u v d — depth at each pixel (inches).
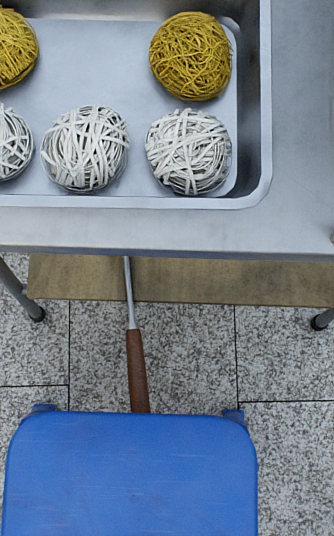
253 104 29.04
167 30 29.57
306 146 30.06
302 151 30.02
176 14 30.84
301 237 29.33
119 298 48.36
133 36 30.83
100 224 29.32
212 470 39.85
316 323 57.74
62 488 39.56
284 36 30.97
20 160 28.88
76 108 29.39
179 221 29.39
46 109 30.16
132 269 48.74
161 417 40.41
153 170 29.74
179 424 40.28
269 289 48.62
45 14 30.83
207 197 29.55
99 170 28.57
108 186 29.58
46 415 40.35
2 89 29.92
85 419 40.26
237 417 47.30
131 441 40.07
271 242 29.28
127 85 30.41
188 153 28.54
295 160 29.94
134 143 29.94
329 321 55.33
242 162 29.66
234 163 29.84
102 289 48.46
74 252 29.90
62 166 28.67
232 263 48.92
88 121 28.52
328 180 29.80
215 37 29.44
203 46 29.41
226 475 39.81
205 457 39.97
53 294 48.34
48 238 29.18
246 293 48.54
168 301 48.40
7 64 29.37
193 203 27.49
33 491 39.51
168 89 29.93
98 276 48.62
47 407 54.18
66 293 48.37
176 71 29.38
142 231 29.29
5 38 29.39
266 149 27.94
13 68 29.30
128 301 48.01
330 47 30.90
